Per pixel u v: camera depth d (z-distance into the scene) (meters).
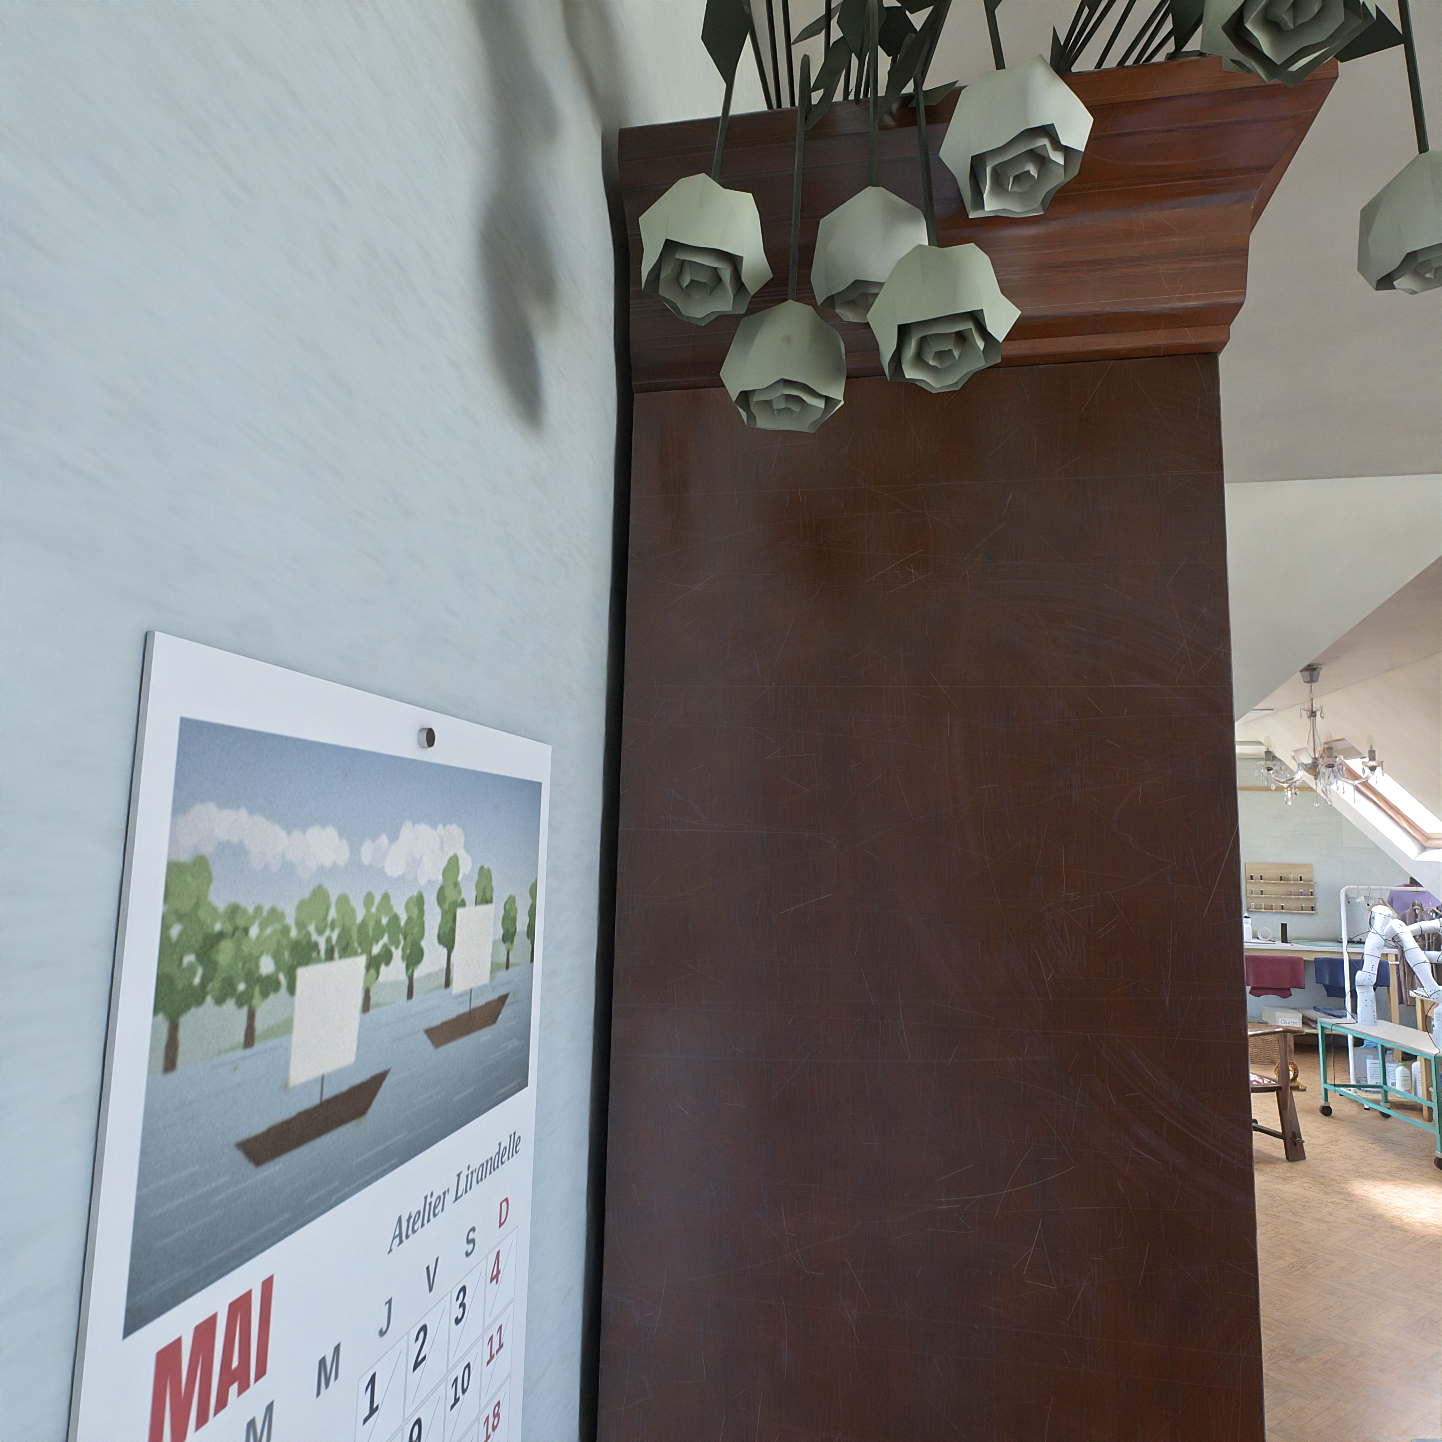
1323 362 1.746
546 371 0.445
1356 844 8.535
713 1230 0.484
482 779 0.371
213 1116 0.227
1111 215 0.496
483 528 0.378
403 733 0.313
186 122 0.223
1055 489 0.499
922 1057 0.476
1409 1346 3.218
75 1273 0.193
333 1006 0.275
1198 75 0.467
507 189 0.402
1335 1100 6.466
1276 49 0.324
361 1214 0.289
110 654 0.201
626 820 0.519
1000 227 0.507
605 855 0.531
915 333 0.340
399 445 0.316
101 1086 0.199
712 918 0.504
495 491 0.390
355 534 0.291
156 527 0.214
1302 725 5.843
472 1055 0.363
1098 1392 0.443
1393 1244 4.068
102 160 0.199
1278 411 1.942
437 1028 0.336
